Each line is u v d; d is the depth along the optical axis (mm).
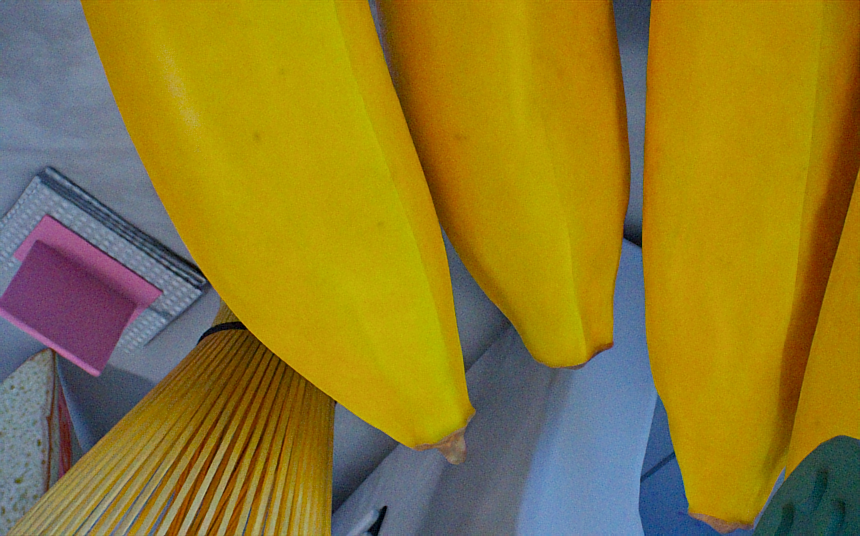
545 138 182
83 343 305
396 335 182
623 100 193
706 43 172
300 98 169
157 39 167
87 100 277
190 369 236
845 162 176
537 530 214
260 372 234
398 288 180
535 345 198
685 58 175
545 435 226
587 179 186
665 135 181
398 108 185
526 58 178
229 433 220
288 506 217
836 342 164
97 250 306
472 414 193
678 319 187
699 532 318
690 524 317
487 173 185
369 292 179
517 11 176
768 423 185
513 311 197
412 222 180
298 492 221
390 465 323
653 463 303
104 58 176
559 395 231
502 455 240
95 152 289
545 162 182
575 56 182
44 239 309
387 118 179
